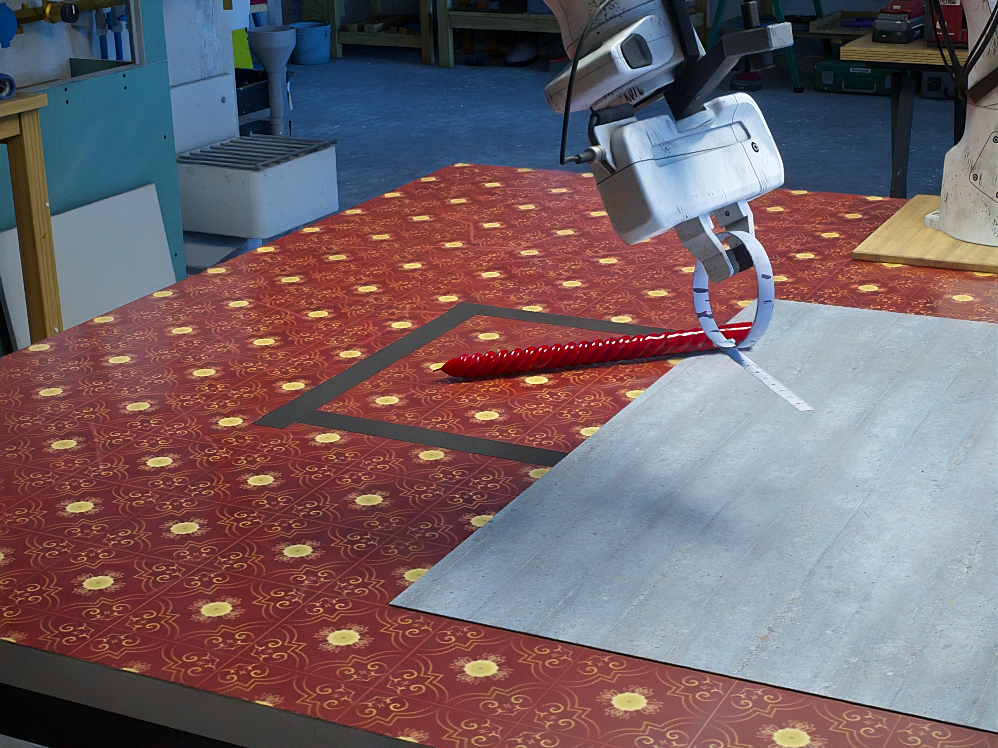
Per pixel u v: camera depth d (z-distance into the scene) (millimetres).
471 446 1318
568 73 1149
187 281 1781
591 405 1398
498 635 1027
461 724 931
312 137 6730
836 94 7314
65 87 3503
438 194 2124
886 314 1605
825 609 1045
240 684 979
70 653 1020
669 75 1182
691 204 1157
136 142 3716
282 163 4084
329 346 1563
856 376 1443
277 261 1846
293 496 1236
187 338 1597
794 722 924
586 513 1190
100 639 1036
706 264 1192
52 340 1602
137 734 1026
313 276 1786
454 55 8633
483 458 1295
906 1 3519
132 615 1065
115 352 1563
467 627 1038
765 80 7692
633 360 1502
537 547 1140
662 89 1190
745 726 922
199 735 1002
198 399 1437
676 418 1361
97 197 3631
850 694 948
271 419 1386
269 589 1094
